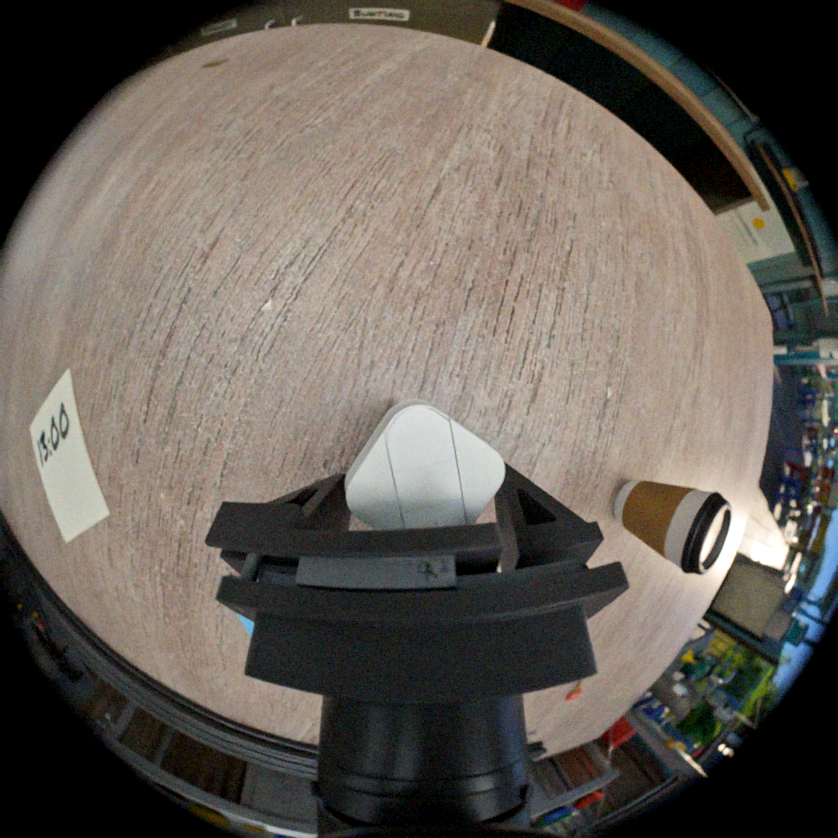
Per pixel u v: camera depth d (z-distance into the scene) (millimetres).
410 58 155
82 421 143
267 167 156
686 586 277
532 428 205
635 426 223
